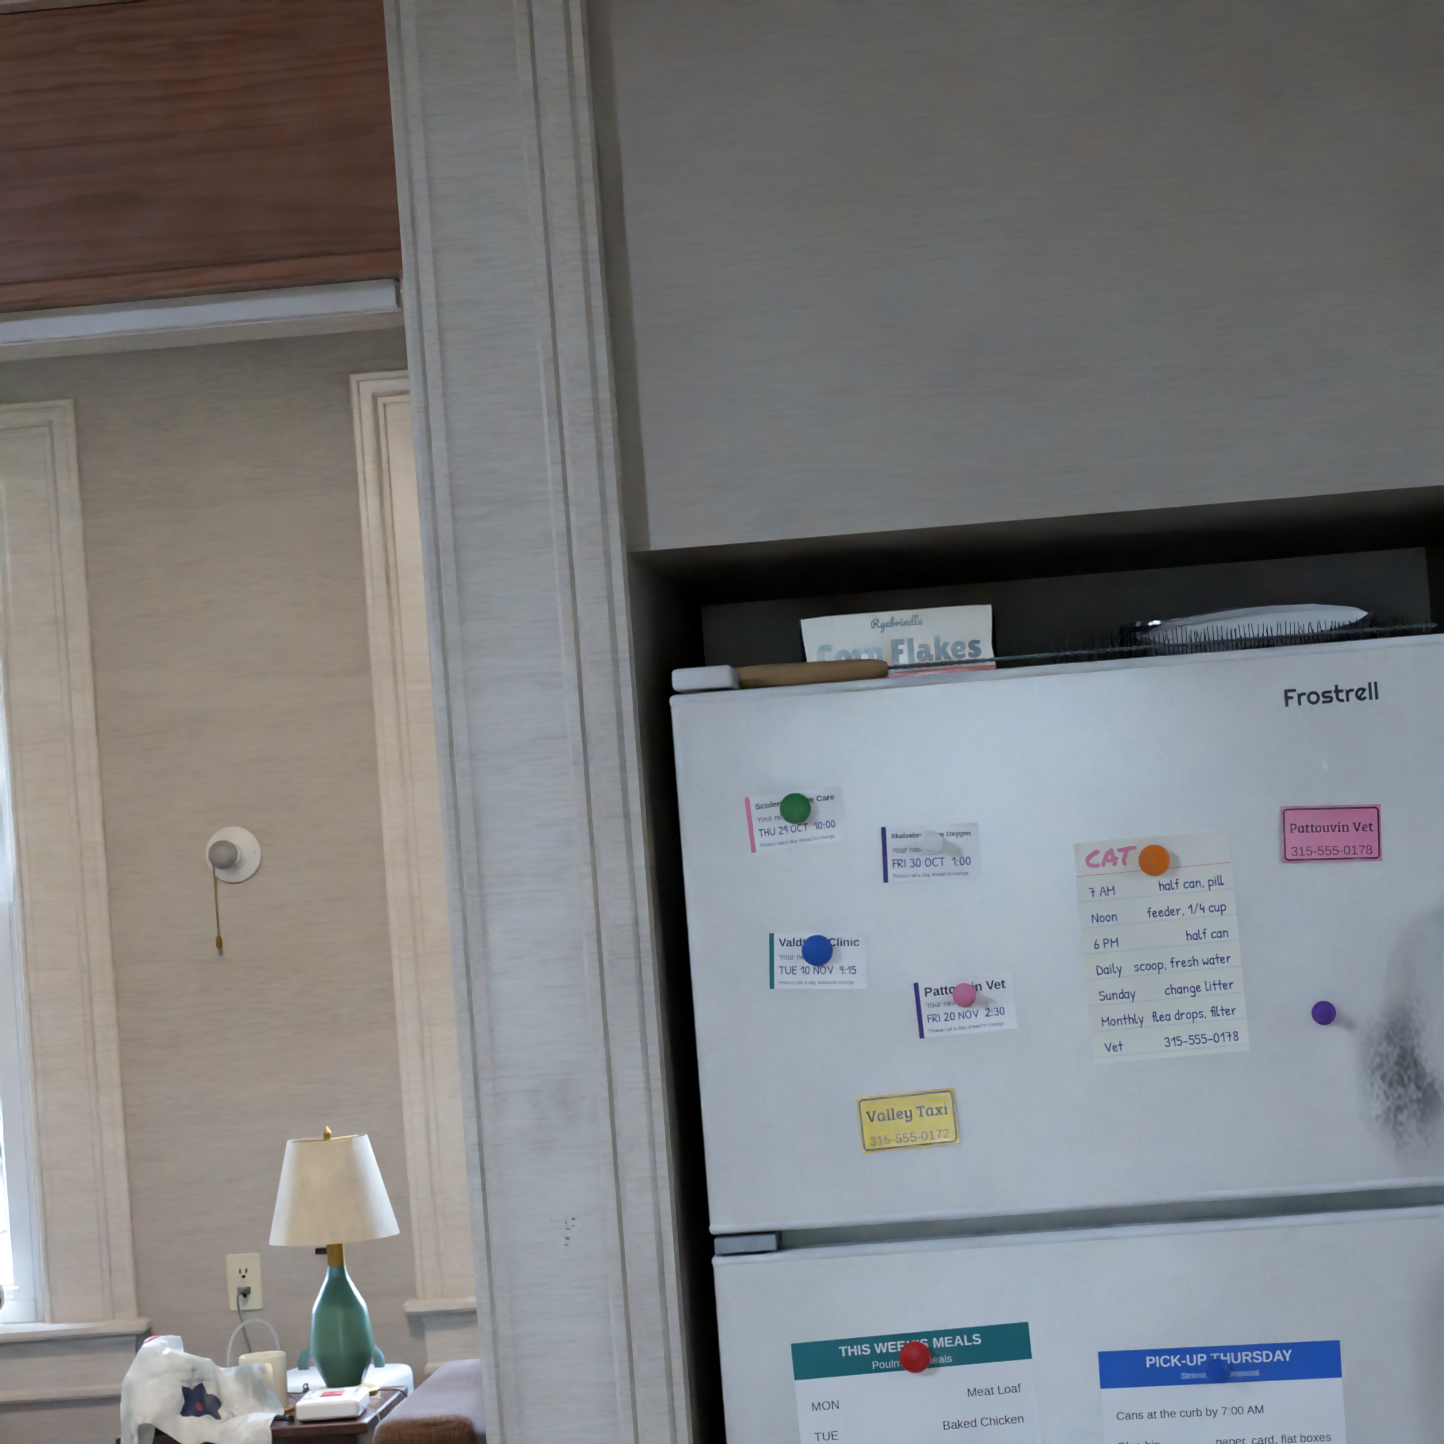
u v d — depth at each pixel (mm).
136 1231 7439
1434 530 3911
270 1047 7430
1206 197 3395
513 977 3406
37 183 3504
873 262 3417
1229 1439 3305
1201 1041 3318
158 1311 7430
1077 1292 3320
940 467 3406
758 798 3357
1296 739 3321
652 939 3389
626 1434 3379
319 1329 6618
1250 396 3386
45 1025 7451
